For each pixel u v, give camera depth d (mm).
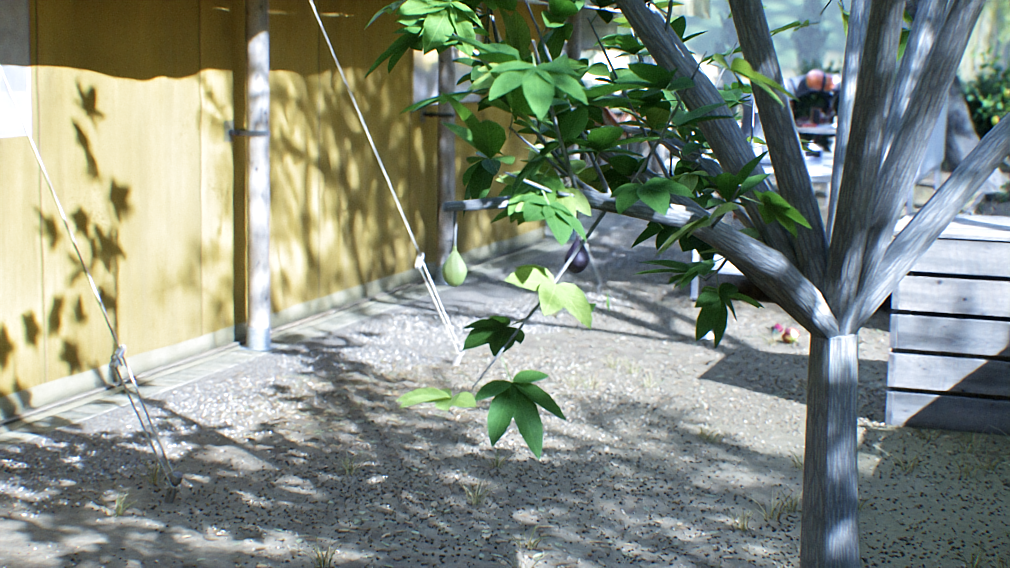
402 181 10114
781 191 3466
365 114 9538
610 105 4441
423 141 10397
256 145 7924
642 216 3155
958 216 7156
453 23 3447
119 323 7209
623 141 3009
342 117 9239
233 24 7995
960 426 6569
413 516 5274
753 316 9328
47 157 6637
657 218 3175
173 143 7547
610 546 4985
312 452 6067
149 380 7302
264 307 8052
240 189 8182
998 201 10545
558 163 3144
